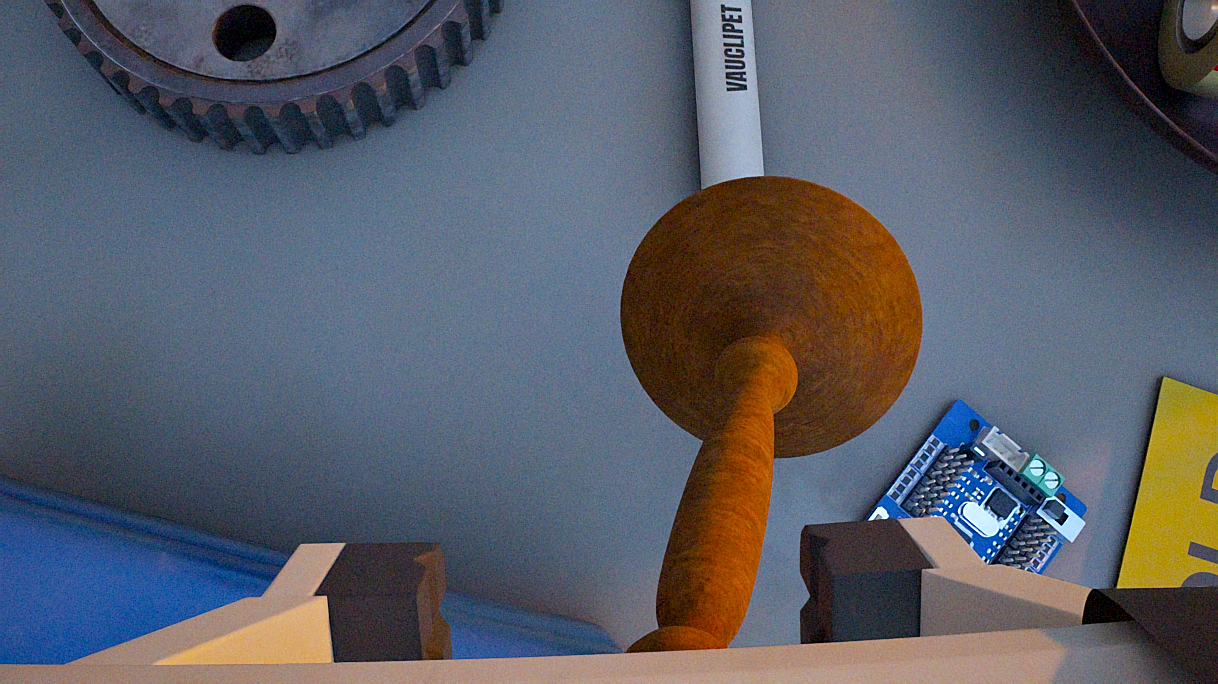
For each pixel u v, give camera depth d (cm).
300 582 10.4
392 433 29.5
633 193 31.1
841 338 21.1
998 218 31.7
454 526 29.1
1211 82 29.4
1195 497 30.3
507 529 29.2
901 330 21.5
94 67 28.8
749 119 30.1
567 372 30.1
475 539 29.1
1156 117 27.2
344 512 29.0
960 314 31.1
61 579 19.2
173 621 19.2
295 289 30.0
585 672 6.5
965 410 30.3
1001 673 6.2
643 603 29.1
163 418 29.1
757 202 21.2
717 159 29.8
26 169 30.1
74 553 19.3
